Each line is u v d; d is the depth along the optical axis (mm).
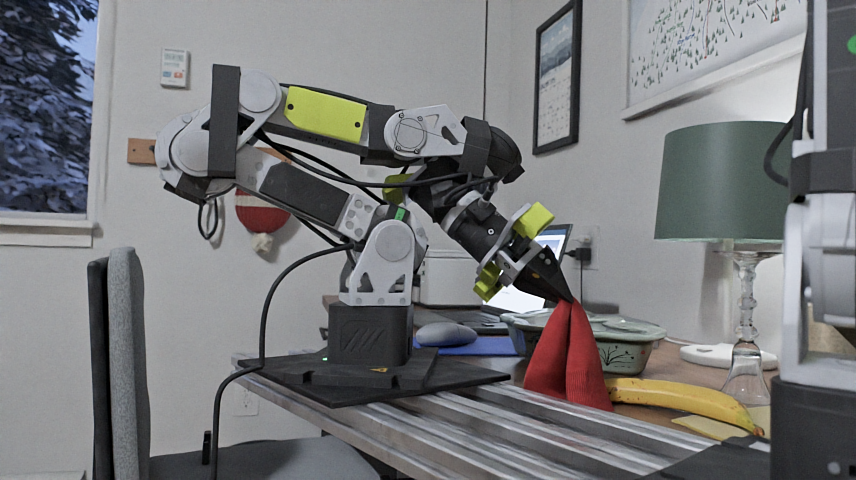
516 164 649
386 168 2080
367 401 484
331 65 2045
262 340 531
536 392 541
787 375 268
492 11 2199
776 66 983
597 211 1535
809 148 291
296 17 2021
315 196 564
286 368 586
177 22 1926
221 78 533
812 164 275
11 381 1776
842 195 267
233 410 1924
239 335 1940
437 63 2140
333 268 2023
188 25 1934
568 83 1699
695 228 846
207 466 1144
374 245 572
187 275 1907
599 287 1510
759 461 329
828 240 261
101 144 1858
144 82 1895
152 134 1896
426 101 2125
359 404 480
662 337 775
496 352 912
